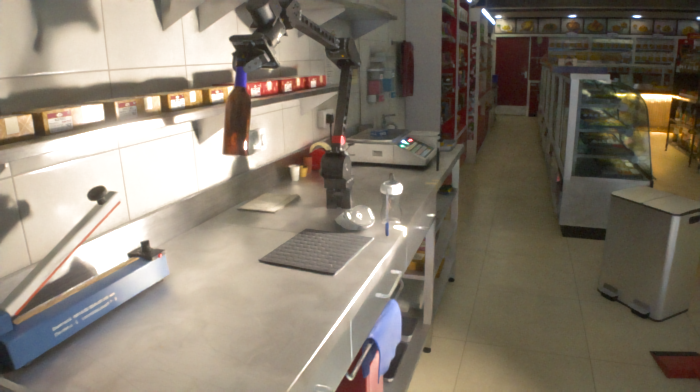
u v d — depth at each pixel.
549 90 6.220
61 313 0.847
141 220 1.256
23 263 0.946
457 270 3.133
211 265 1.197
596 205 3.495
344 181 1.592
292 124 2.093
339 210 1.612
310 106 2.141
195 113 1.135
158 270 1.093
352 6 1.974
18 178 0.924
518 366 2.123
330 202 1.623
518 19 10.528
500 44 10.842
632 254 2.510
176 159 1.394
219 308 0.986
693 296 2.640
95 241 1.112
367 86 3.043
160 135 1.322
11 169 0.907
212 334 0.890
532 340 2.319
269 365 0.795
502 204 4.494
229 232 1.428
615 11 8.637
